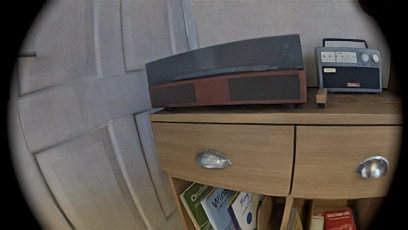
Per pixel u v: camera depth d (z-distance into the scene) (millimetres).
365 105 273
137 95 616
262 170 375
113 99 529
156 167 701
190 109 489
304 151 314
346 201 613
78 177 409
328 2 470
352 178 262
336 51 401
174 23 769
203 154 431
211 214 556
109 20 477
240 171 406
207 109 456
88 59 440
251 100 359
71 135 400
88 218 410
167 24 742
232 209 517
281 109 350
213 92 401
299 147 318
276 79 320
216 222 564
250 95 357
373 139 223
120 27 523
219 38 782
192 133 447
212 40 803
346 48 378
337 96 395
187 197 609
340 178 279
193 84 422
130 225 554
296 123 310
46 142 326
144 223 625
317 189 314
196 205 635
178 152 493
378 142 217
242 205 562
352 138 252
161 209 704
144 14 612
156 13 668
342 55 393
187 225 644
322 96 298
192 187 643
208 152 429
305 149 312
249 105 433
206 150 437
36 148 295
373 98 317
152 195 666
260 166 375
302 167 323
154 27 668
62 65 363
